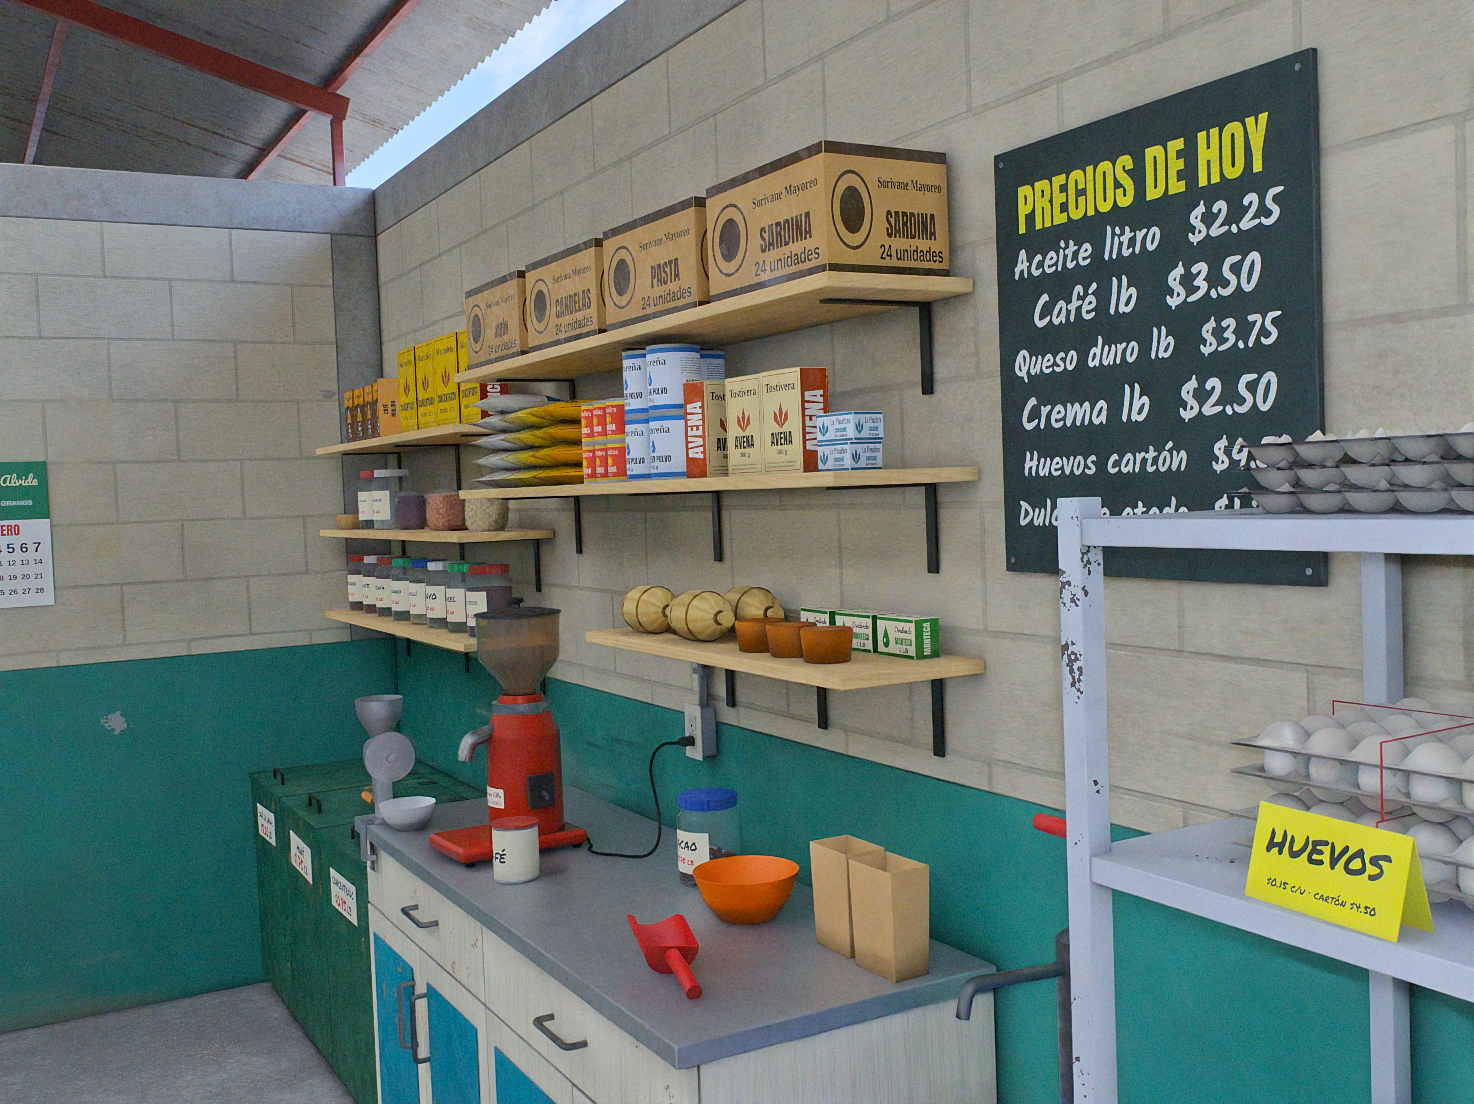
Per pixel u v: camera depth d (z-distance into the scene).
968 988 1.755
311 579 4.953
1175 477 1.835
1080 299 1.968
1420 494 1.139
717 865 2.589
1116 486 1.928
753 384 2.389
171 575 4.729
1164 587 1.882
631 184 3.219
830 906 2.317
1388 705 1.353
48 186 4.529
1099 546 1.345
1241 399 1.736
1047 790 2.105
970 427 2.215
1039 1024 2.149
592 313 2.849
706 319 2.407
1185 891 1.245
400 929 3.233
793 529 2.690
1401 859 1.082
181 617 4.746
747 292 2.306
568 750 3.731
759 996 2.125
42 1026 4.556
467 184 4.178
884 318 2.398
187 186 4.732
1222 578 1.777
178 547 4.738
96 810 4.630
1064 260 1.992
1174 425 1.832
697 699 3.072
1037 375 2.053
